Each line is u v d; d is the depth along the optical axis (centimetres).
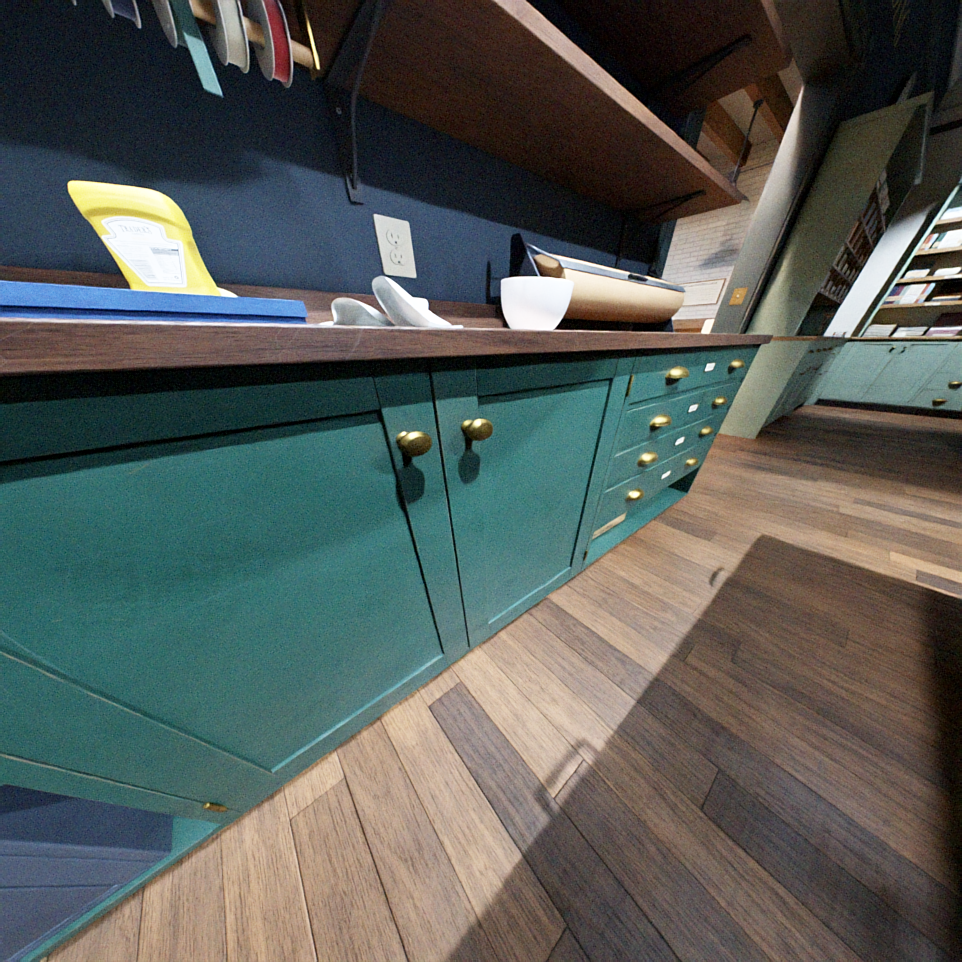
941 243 260.1
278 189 47.4
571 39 62.7
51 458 17.9
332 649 40.3
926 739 57.7
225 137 42.1
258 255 49.3
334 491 30.1
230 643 30.7
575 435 53.4
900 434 239.7
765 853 45.0
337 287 57.7
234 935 39.0
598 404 53.3
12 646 20.7
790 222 168.8
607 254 97.0
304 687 40.4
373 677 49.4
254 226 47.6
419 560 42.3
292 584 32.0
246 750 39.2
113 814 35.6
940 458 191.8
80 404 17.3
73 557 20.5
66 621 21.9
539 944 38.3
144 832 37.8
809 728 59.4
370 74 44.1
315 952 38.0
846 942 38.3
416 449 29.3
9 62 31.7
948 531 119.5
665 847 45.6
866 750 56.2
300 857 44.9
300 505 28.6
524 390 40.1
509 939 38.7
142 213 27.5
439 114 52.0
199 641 28.6
